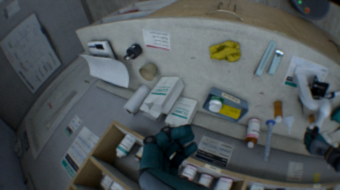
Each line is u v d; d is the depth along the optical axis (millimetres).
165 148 136
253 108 584
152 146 107
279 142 565
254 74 448
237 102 568
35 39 1151
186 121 701
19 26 798
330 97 225
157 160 98
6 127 789
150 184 68
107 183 515
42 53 1346
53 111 1242
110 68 877
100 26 691
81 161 719
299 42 261
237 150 642
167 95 625
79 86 1471
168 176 73
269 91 463
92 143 816
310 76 276
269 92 466
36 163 674
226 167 590
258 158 569
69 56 1851
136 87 1037
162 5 955
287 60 326
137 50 649
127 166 679
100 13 1805
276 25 386
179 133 124
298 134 493
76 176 454
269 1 711
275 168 486
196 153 687
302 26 402
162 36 556
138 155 667
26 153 741
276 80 408
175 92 685
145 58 724
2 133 609
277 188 314
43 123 1127
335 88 200
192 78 663
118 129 705
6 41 661
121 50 775
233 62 475
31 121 1190
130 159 710
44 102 1422
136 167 671
